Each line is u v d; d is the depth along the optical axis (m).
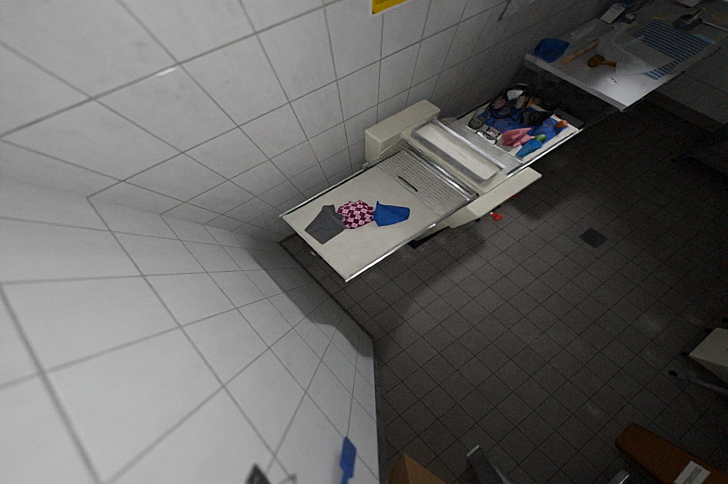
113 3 0.325
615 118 2.194
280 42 0.496
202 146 0.616
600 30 1.309
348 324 1.385
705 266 1.730
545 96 1.409
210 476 0.304
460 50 0.891
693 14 1.290
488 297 1.676
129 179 0.580
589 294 1.674
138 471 0.260
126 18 0.344
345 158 1.147
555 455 1.377
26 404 0.239
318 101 0.709
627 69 1.203
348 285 1.717
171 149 0.573
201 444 0.326
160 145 0.548
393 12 0.585
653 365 1.523
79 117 0.416
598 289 1.685
